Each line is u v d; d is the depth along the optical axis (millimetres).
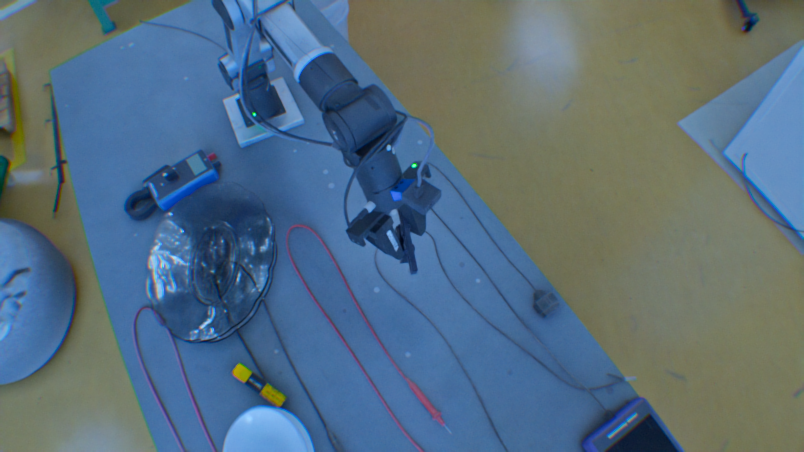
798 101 1384
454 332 790
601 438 663
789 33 2229
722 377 1411
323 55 566
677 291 1563
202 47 1146
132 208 903
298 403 742
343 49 1117
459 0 2320
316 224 895
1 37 2422
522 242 1675
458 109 1971
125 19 2382
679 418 1361
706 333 1486
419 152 965
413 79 2060
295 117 1002
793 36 2218
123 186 953
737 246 1633
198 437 717
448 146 1882
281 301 825
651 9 2287
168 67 1118
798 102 1386
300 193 928
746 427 1326
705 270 1595
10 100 2099
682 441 1327
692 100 1979
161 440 714
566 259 1638
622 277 1597
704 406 1372
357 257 860
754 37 2200
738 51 2142
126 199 937
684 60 2103
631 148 1857
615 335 1502
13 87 2187
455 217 892
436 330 792
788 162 1526
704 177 1783
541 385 742
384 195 625
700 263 1608
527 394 737
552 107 1966
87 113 1060
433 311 808
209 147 991
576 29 2204
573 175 1802
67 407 1429
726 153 1775
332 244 874
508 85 2030
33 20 2469
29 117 2072
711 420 1349
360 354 777
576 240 1671
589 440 666
